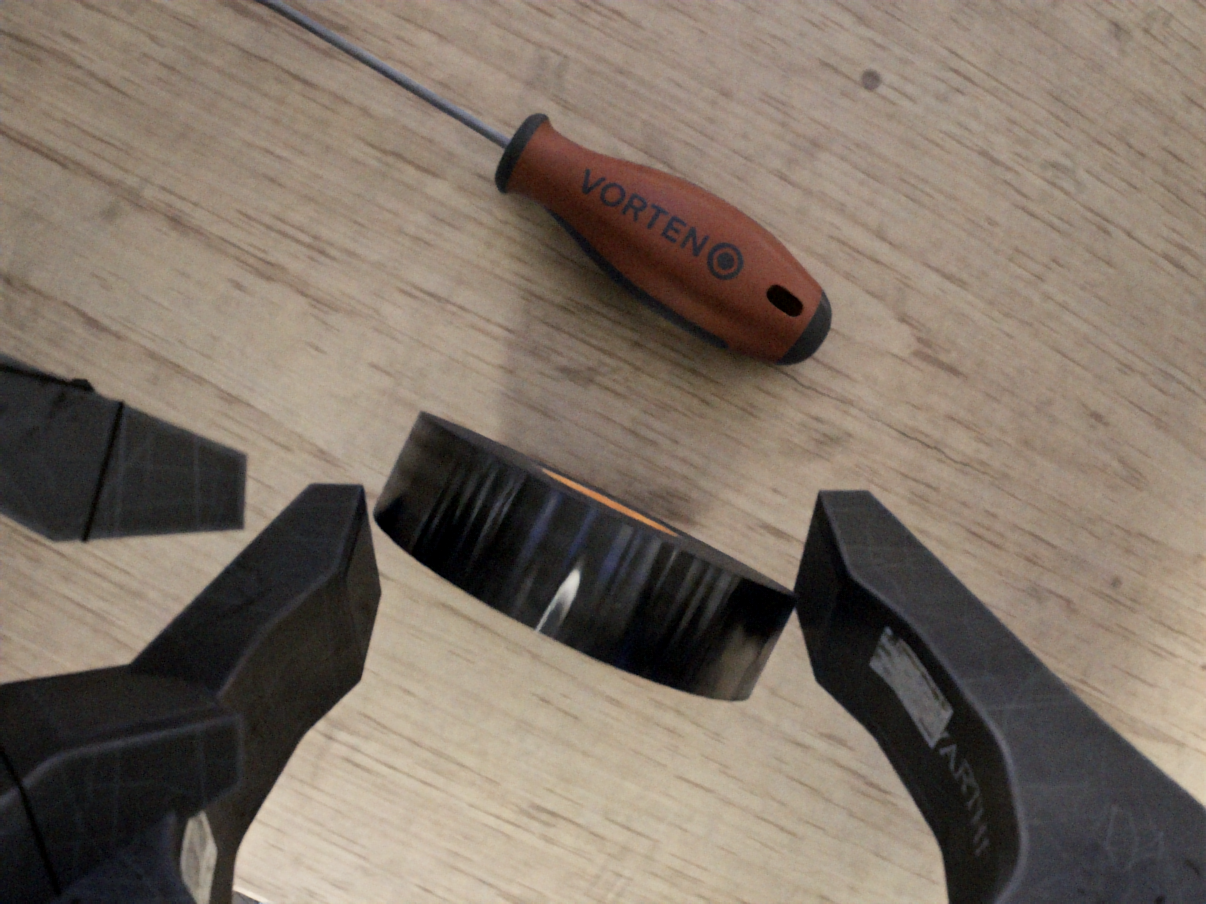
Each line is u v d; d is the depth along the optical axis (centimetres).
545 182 16.7
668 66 18.7
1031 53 19.5
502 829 19.1
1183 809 9.3
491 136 17.0
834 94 19.1
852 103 19.1
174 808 8.9
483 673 18.9
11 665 18.0
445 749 18.9
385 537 18.6
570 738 19.2
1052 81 19.5
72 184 17.6
